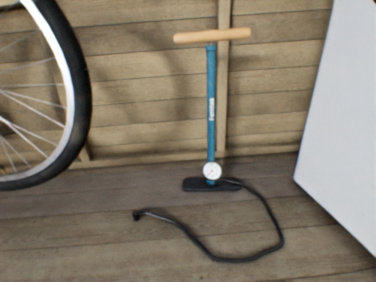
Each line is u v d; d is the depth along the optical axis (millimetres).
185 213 664
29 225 659
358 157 459
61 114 946
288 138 1059
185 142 1043
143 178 897
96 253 538
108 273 482
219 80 861
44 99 910
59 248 562
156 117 974
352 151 474
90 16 772
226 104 911
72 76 397
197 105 956
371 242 438
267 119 1004
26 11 755
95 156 1058
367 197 443
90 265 505
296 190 734
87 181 905
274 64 884
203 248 520
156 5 766
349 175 488
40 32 750
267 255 497
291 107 980
